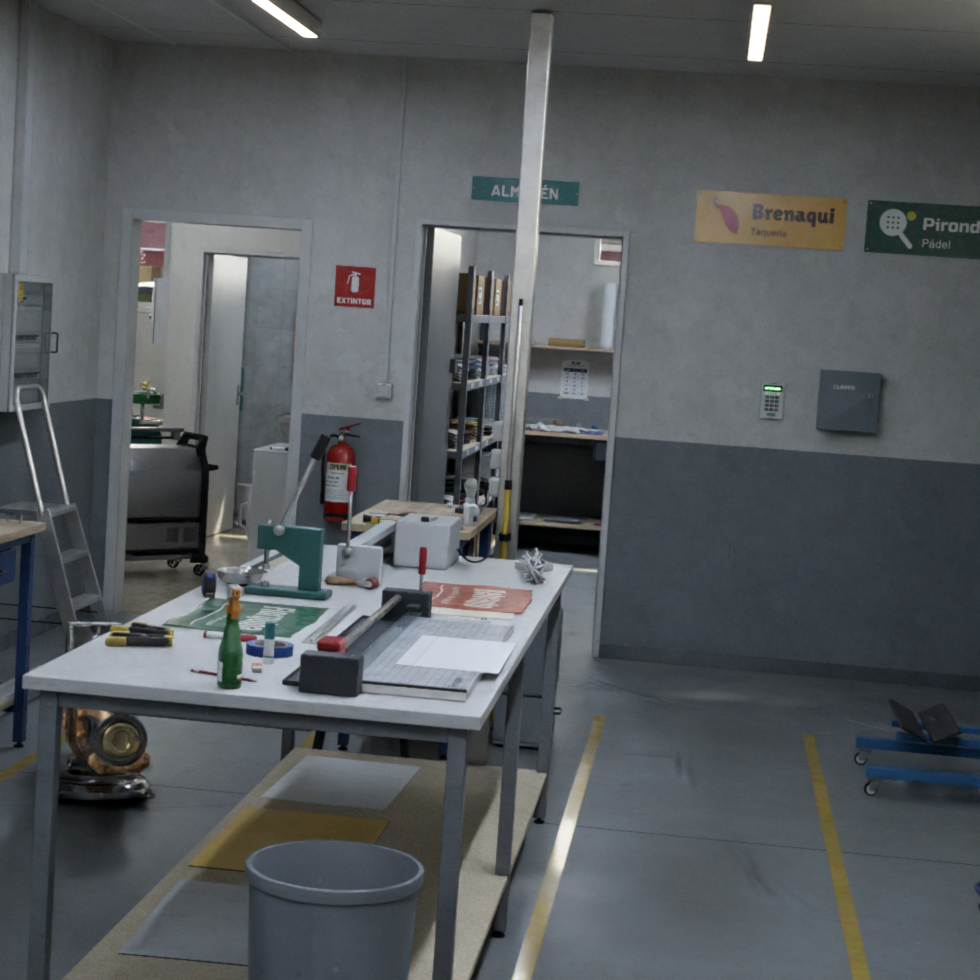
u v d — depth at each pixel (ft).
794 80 31.491
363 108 32.352
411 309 32.503
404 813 19.567
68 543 32.450
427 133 32.263
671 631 32.505
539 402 48.567
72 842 19.799
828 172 31.554
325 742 25.041
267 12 28.286
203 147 32.725
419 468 33.280
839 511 32.006
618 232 31.989
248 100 32.567
